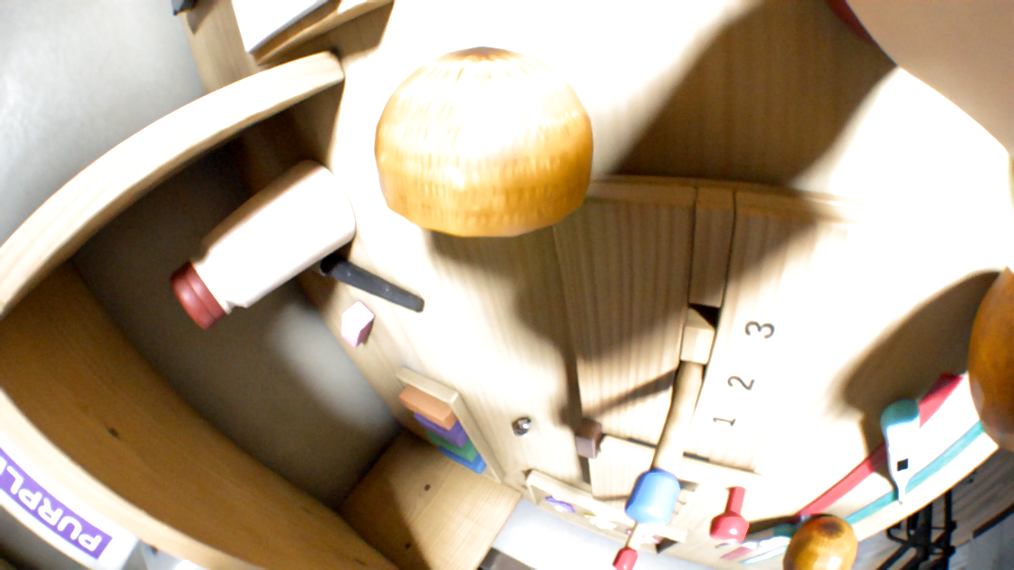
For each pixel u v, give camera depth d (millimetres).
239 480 209
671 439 83
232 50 159
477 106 58
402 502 436
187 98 209
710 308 95
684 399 91
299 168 177
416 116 62
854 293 55
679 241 79
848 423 91
